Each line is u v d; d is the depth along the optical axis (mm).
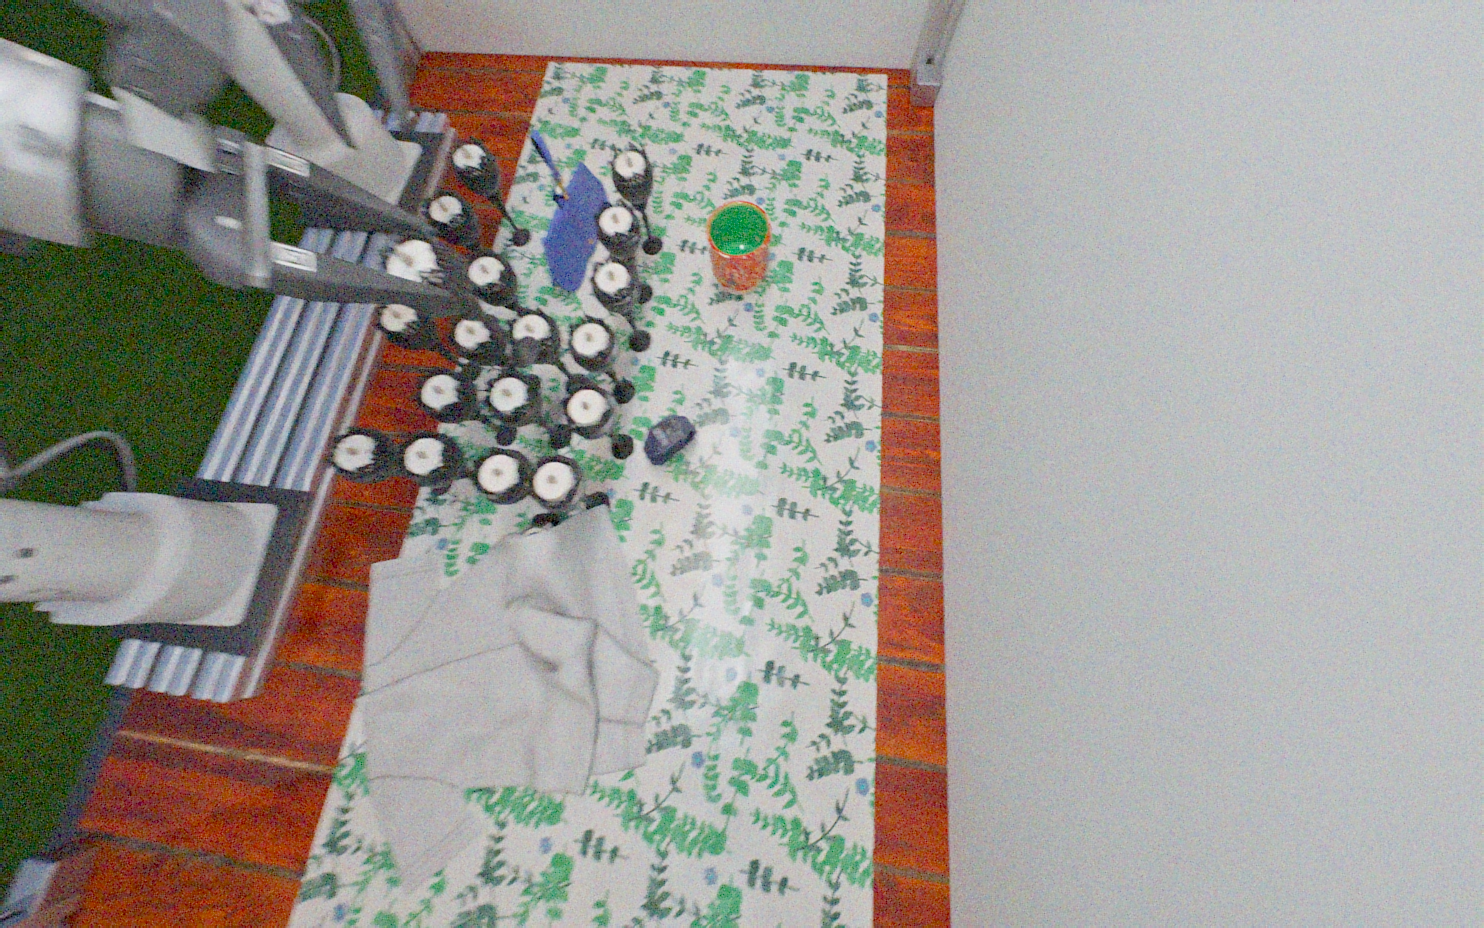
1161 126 277
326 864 480
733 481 575
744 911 452
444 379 482
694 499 571
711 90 767
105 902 482
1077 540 316
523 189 727
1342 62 188
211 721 527
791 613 528
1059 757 314
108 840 498
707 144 734
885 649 513
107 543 419
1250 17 228
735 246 653
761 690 507
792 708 500
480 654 521
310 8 2196
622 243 531
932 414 588
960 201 585
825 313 636
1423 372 156
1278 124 210
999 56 510
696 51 775
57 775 1291
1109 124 323
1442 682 146
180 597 465
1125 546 275
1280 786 186
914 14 690
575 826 479
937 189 680
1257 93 221
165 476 1537
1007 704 381
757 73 773
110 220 219
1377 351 169
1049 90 403
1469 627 141
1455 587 145
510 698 504
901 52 739
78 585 407
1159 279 268
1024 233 423
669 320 646
